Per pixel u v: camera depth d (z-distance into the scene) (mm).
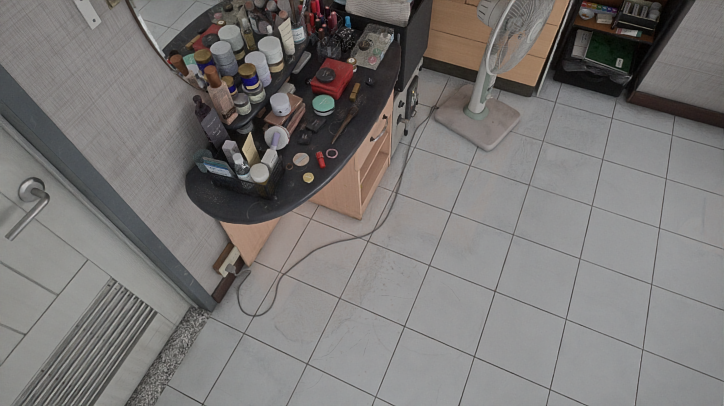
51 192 1127
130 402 1757
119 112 1124
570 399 1715
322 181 1401
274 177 1346
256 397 1755
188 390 1777
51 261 1205
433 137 2397
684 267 1974
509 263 2011
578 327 1855
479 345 1830
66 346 1366
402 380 1770
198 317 1925
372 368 1797
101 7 982
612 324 1857
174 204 1453
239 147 1480
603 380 1747
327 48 1656
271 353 1840
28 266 1146
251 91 1423
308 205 2202
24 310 1180
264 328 1895
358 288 1973
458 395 1735
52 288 1239
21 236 1099
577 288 1941
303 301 1950
